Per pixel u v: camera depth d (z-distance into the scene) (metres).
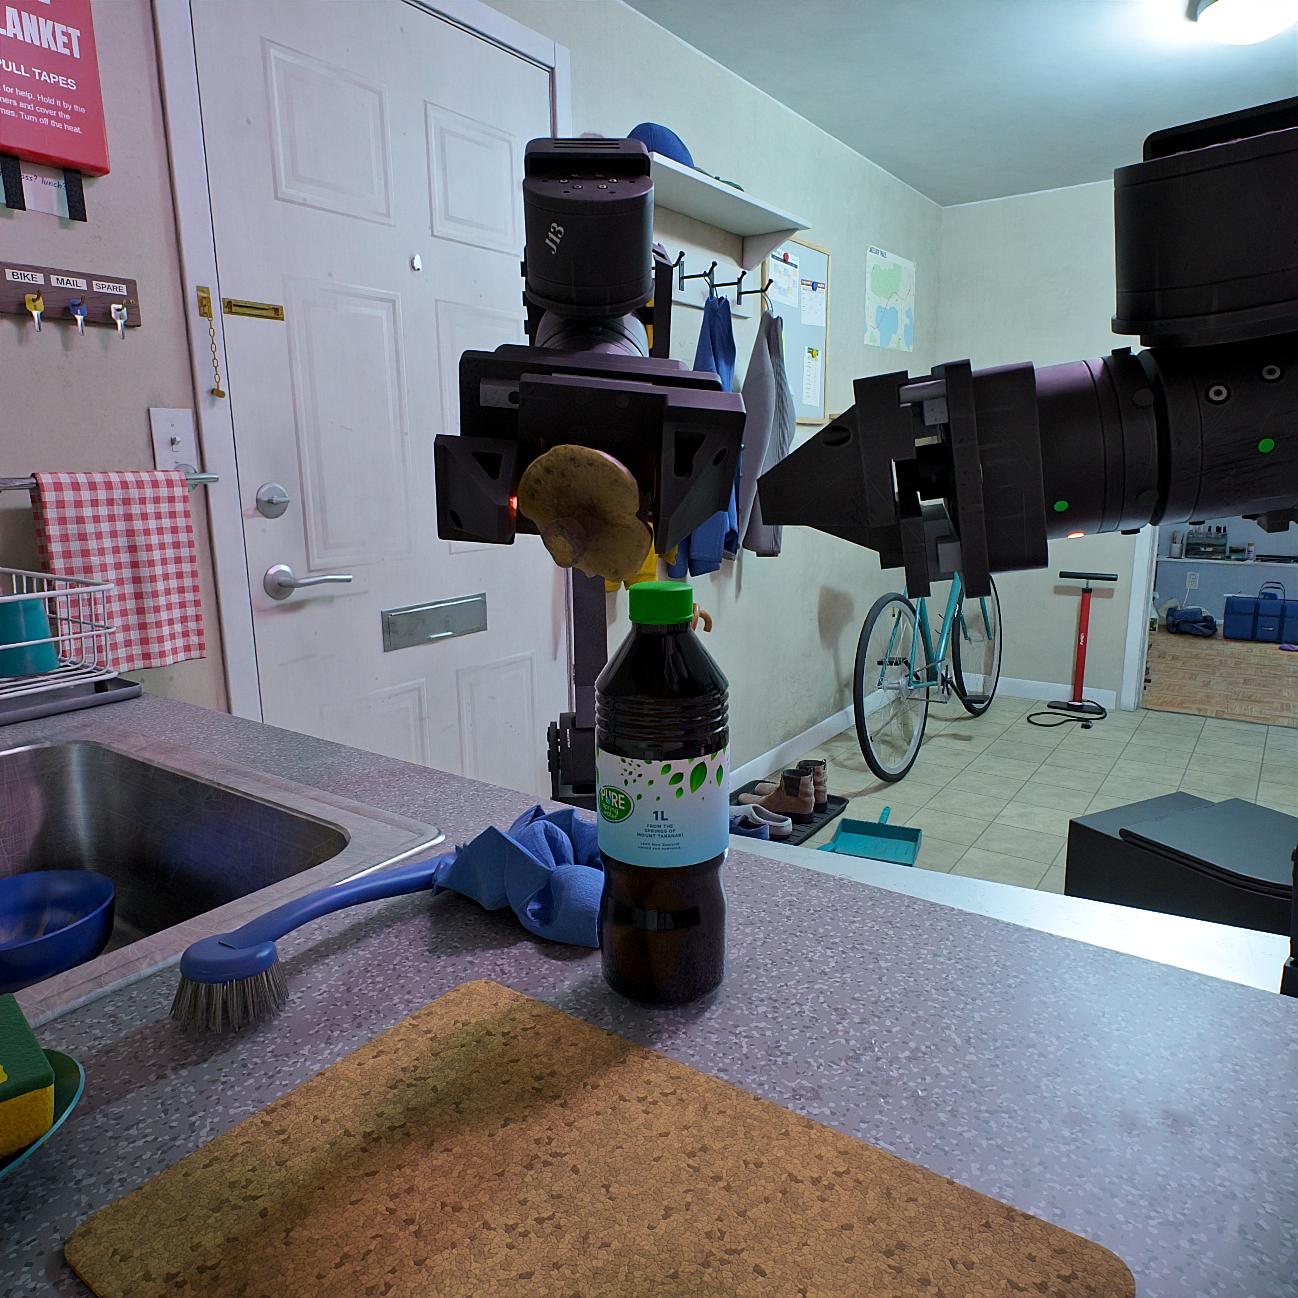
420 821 0.678
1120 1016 0.434
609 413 0.362
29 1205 0.331
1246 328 0.264
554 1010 0.439
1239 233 0.250
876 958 0.486
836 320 3.517
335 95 1.695
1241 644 5.614
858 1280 0.294
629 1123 0.364
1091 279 4.007
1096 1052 0.408
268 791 0.736
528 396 0.356
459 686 2.109
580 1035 0.420
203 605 1.597
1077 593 4.260
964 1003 0.446
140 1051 0.417
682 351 2.700
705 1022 0.433
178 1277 0.298
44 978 0.729
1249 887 1.617
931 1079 0.392
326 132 1.688
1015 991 0.455
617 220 0.386
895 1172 0.338
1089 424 0.280
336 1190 0.333
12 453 1.339
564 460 0.343
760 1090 0.387
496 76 2.008
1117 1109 0.373
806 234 3.246
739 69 2.738
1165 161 0.254
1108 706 4.255
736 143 2.816
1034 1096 0.381
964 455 0.267
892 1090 0.385
